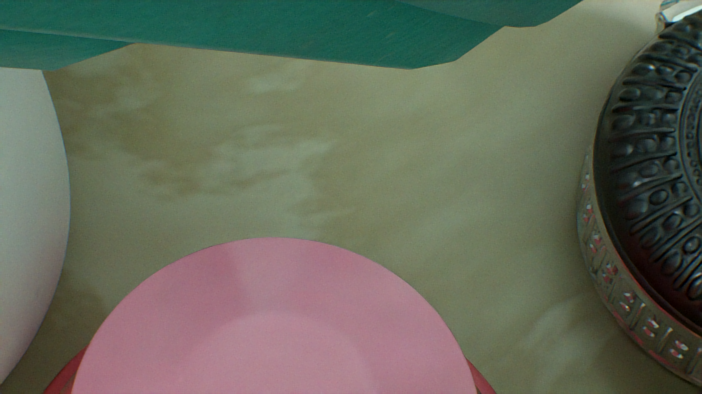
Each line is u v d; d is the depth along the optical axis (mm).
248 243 227
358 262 227
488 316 278
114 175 285
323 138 289
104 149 286
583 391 273
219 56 294
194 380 214
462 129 291
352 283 224
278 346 216
